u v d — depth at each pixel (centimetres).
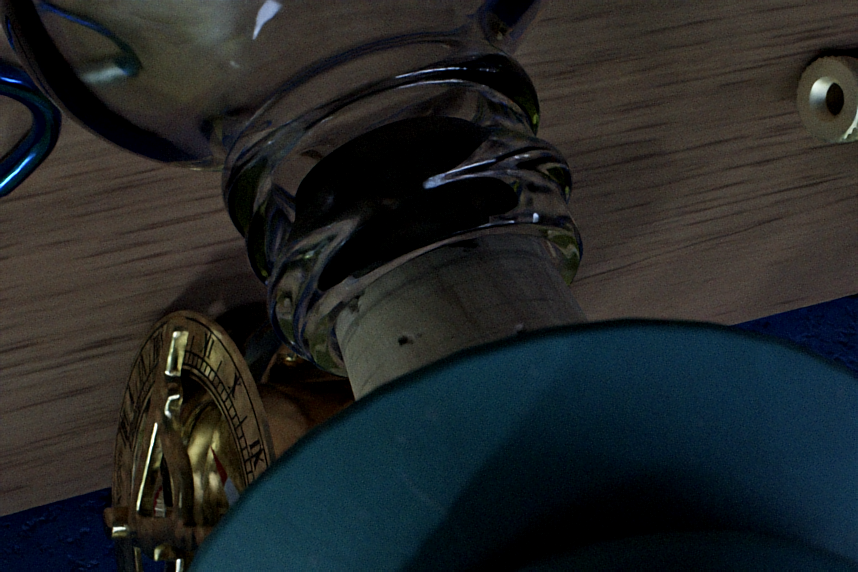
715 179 31.6
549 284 9.2
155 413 26.2
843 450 5.8
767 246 35.7
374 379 9.0
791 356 5.7
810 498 5.7
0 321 25.2
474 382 5.3
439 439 5.3
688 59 26.9
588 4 24.2
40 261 24.1
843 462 5.8
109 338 27.2
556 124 27.1
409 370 8.8
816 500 5.7
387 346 8.9
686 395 5.5
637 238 32.6
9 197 22.3
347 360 9.3
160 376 25.9
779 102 29.7
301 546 5.4
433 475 5.3
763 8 26.4
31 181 22.2
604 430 5.4
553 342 5.3
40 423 28.9
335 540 5.3
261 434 24.0
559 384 5.3
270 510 5.3
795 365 5.7
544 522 5.3
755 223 34.3
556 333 5.3
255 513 5.3
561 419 5.3
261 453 24.0
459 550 5.3
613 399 5.4
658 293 35.6
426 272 8.9
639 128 28.4
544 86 25.9
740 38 27.0
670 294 36.0
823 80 28.3
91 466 31.4
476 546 5.3
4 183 21.2
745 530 5.6
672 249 33.8
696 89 28.0
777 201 33.7
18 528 32.2
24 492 31.2
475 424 5.3
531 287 9.1
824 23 27.7
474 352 5.3
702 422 5.5
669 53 26.5
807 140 31.7
